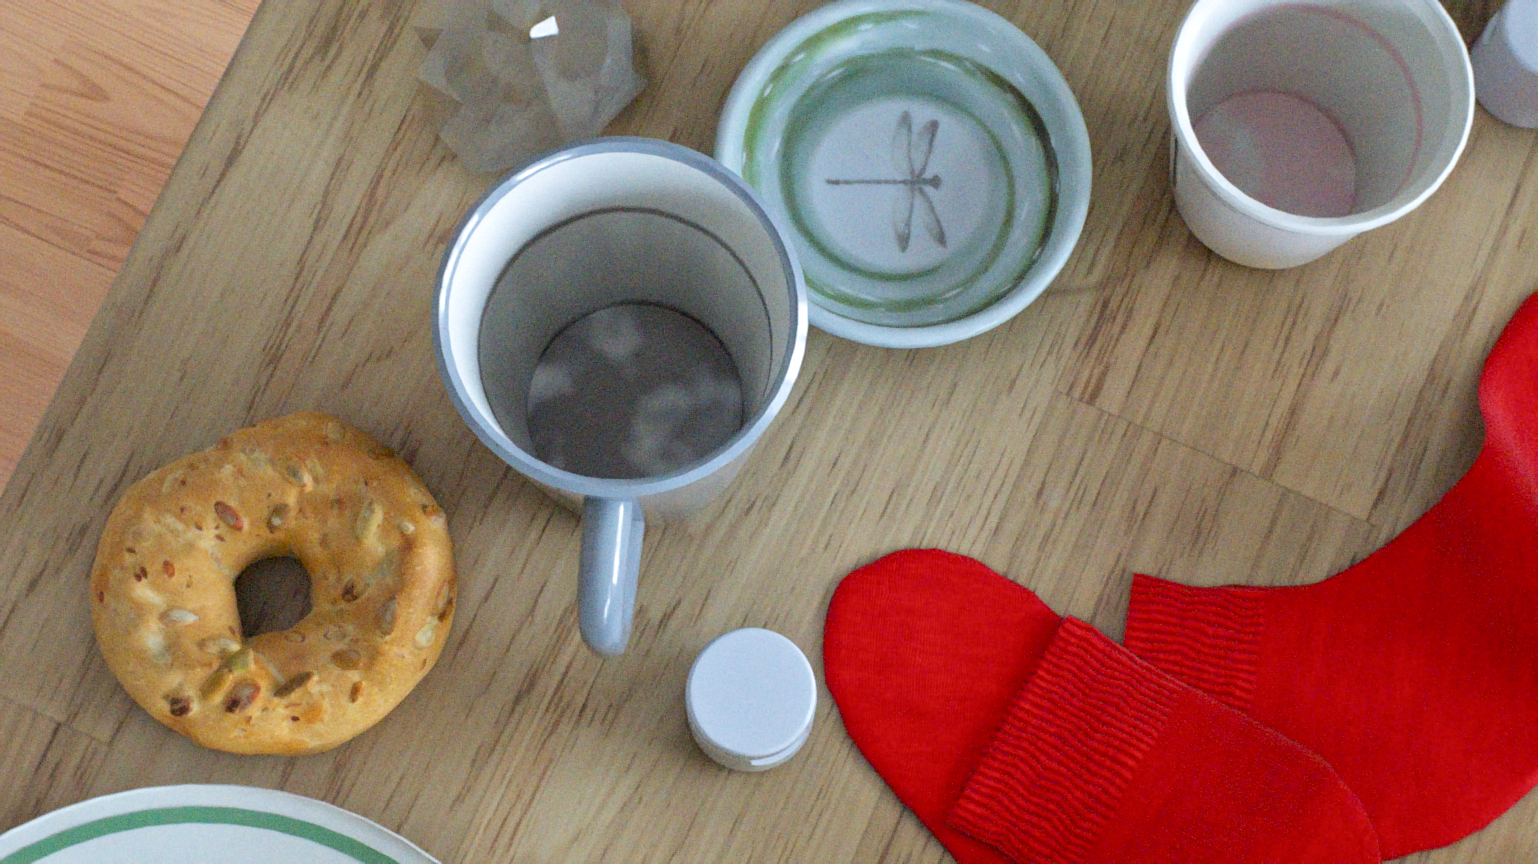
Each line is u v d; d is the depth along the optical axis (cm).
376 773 64.2
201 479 63.1
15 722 64.5
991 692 64.5
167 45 166.9
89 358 66.7
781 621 65.2
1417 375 66.8
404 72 68.6
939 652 64.8
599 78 68.6
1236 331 67.1
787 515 65.8
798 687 61.5
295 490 63.2
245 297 67.1
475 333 60.1
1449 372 66.8
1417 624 65.0
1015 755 63.8
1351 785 64.0
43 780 64.1
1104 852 62.8
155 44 166.9
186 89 166.2
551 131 68.3
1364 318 67.2
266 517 63.2
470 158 68.1
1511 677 64.4
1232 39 64.9
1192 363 66.8
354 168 68.0
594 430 65.7
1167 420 66.5
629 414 65.8
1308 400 66.6
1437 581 65.1
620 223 61.9
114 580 62.8
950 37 67.2
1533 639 64.0
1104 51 68.9
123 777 64.2
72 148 165.2
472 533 65.7
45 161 165.0
